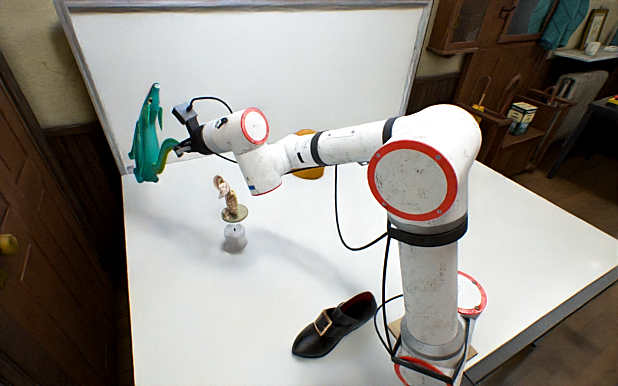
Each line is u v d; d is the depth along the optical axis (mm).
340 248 1065
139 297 879
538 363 1470
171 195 1261
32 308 826
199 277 943
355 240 1099
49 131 1241
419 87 2117
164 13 1128
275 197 1280
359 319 780
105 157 1402
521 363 1467
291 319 845
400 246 486
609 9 2724
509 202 1322
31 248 920
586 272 1026
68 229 1282
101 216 1548
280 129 1636
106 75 1151
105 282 1562
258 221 1158
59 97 1210
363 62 1644
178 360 747
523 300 927
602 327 1637
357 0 1415
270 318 845
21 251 854
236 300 885
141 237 1066
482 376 750
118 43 1114
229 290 911
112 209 1554
